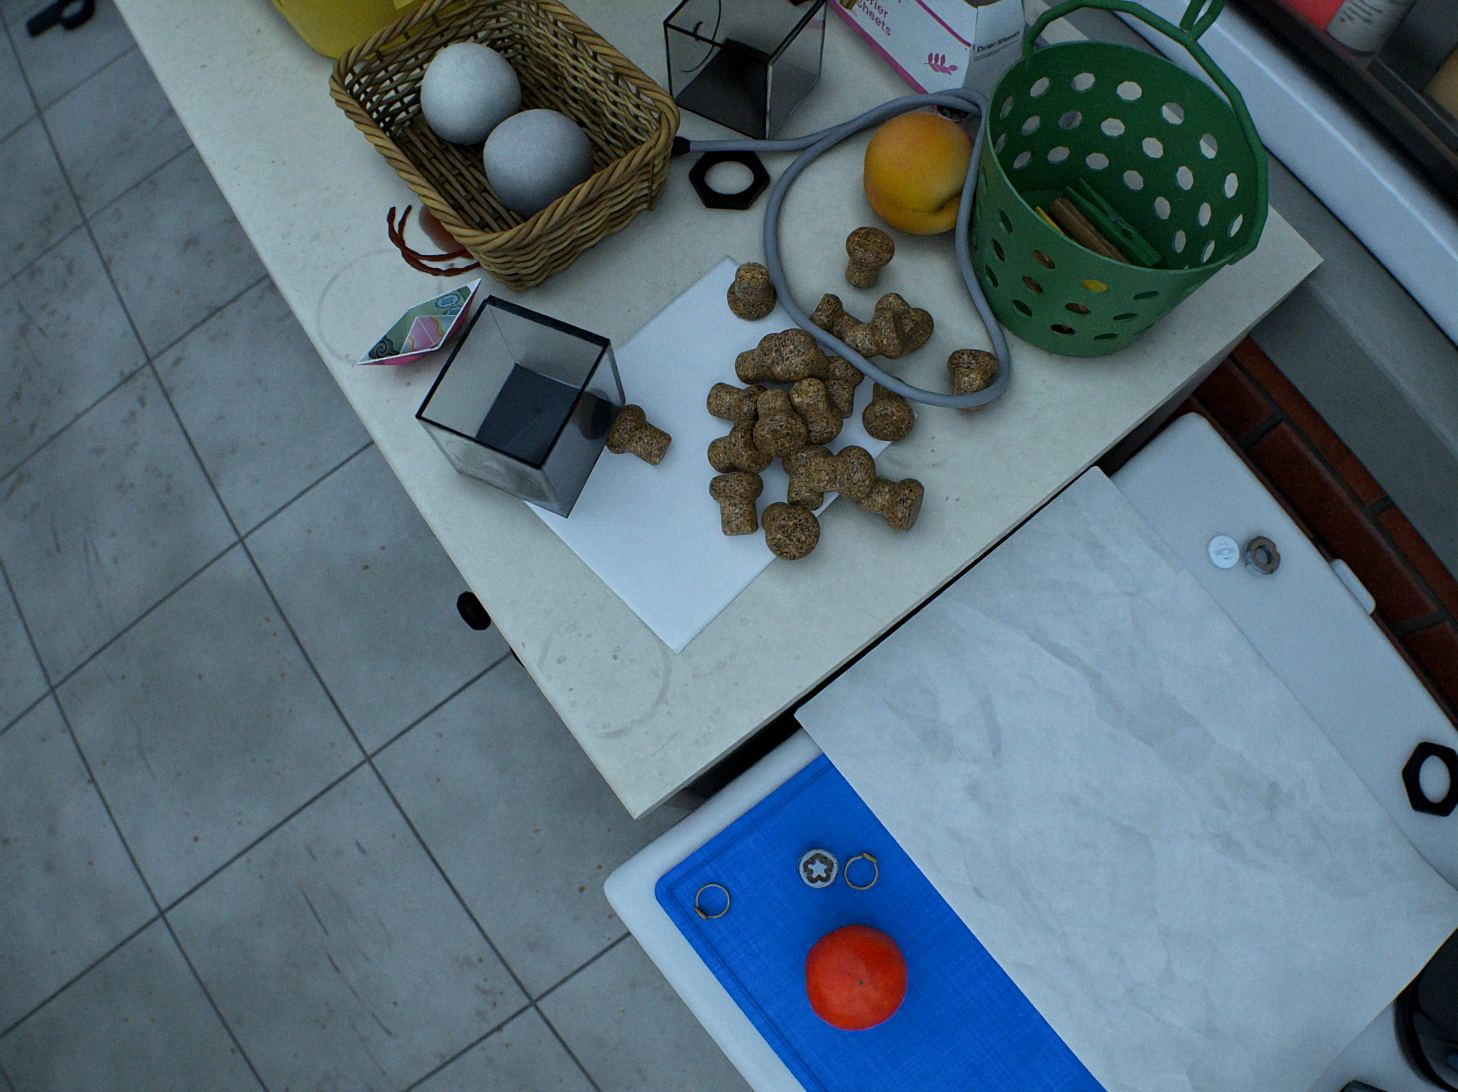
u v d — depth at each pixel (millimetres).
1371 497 683
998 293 541
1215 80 382
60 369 1579
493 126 568
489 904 1321
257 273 1629
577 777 1376
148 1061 1235
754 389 523
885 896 526
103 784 1360
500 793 1368
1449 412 568
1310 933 516
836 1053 500
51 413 1552
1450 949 479
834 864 499
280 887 1321
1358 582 609
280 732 1390
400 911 1315
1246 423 771
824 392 500
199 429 1538
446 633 1437
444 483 537
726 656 509
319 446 1527
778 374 508
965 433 546
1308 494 751
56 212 1690
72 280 1637
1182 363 561
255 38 647
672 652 510
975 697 558
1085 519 593
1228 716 556
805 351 499
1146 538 589
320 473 1513
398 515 1491
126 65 1809
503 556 525
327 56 638
